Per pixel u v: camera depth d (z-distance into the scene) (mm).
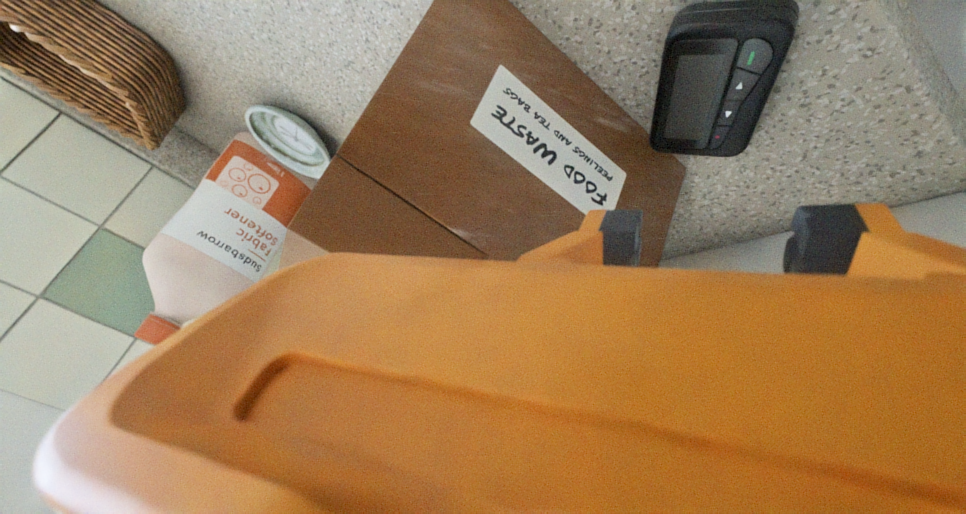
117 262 534
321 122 431
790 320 59
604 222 115
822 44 210
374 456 57
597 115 268
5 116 504
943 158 234
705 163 293
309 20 323
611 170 266
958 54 290
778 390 51
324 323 83
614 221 114
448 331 73
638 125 284
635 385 55
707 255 368
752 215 316
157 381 69
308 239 177
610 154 268
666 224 282
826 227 92
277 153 486
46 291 501
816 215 97
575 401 55
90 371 509
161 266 444
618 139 274
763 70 207
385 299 86
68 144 528
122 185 547
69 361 502
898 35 200
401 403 65
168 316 454
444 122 216
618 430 53
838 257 92
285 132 460
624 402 53
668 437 50
